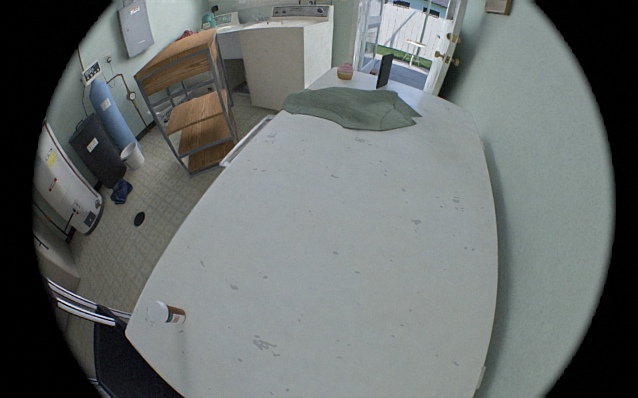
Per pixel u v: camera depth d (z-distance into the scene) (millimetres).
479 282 269
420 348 220
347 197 355
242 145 460
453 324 235
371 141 442
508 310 260
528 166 323
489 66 562
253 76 1677
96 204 1079
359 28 1596
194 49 731
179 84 2009
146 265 1034
